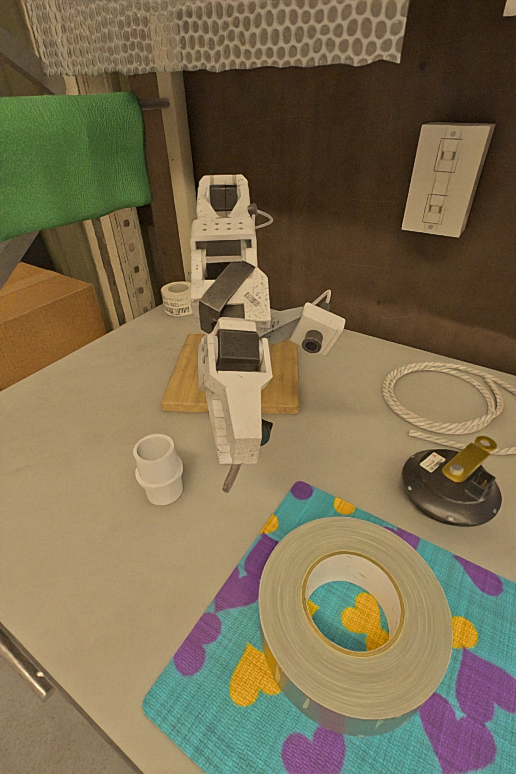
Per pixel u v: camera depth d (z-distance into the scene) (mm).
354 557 319
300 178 617
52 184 495
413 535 379
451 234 508
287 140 597
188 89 640
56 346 901
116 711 278
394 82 489
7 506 415
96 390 572
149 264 1148
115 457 468
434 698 279
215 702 279
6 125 435
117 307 977
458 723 268
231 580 347
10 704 923
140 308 927
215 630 316
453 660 297
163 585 347
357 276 651
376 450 470
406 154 523
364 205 586
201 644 308
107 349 661
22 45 600
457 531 384
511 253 517
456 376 584
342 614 324
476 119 466
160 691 285
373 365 611
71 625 322
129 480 440
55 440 492
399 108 500
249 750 259
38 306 836
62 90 667
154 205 811
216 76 604
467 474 383
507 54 424
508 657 298
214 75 605
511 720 269
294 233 672
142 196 611
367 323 687
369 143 539
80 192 529
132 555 370
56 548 377
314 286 706
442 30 441
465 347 615
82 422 518
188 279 807
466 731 264
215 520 398
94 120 514
